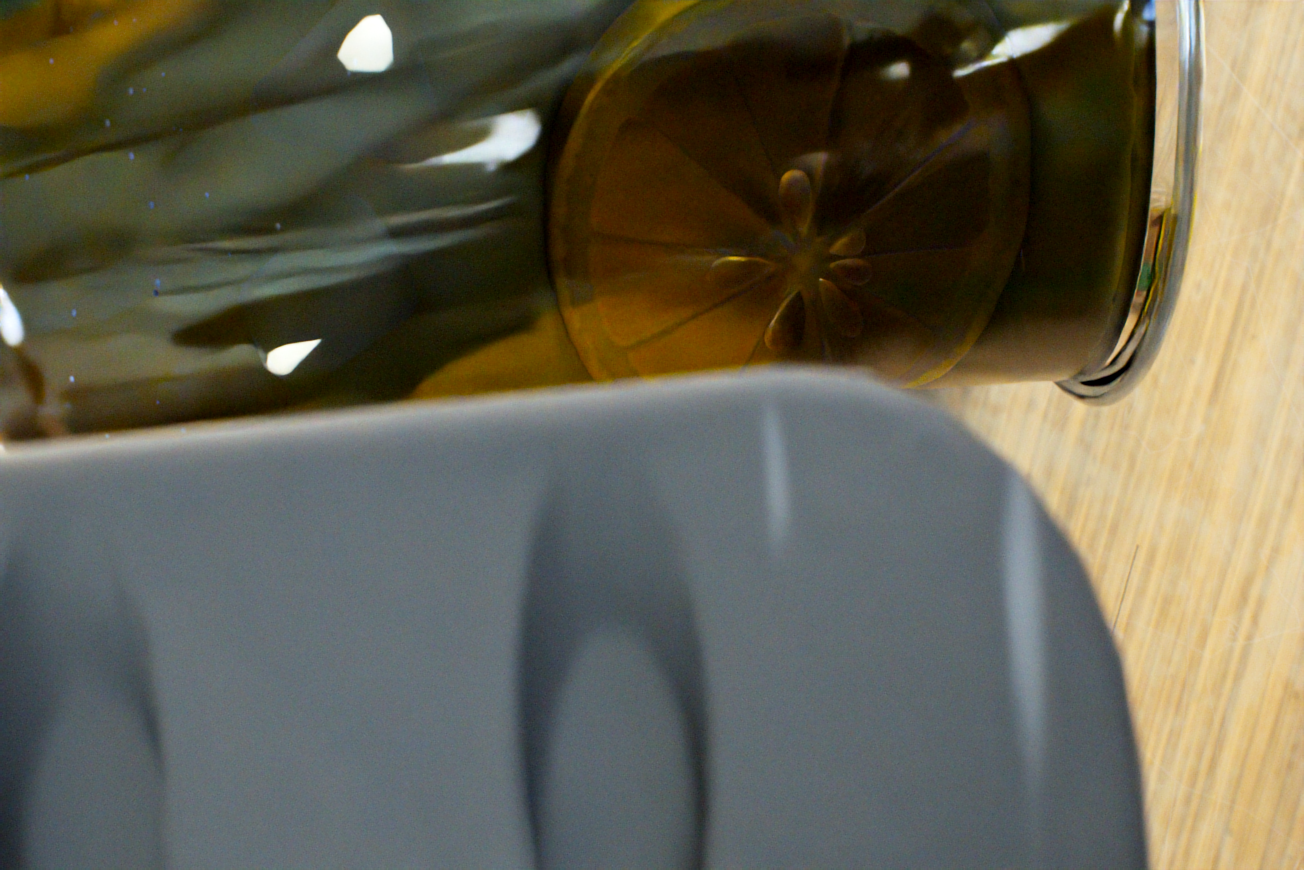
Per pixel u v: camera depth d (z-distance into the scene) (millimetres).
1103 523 236
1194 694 241
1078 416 234
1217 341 238
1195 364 237
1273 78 236
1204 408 238
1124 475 236
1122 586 238
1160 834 242
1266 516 241
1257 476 240
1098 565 237
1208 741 242
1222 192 236
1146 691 240
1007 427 232
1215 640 241
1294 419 241
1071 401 234
